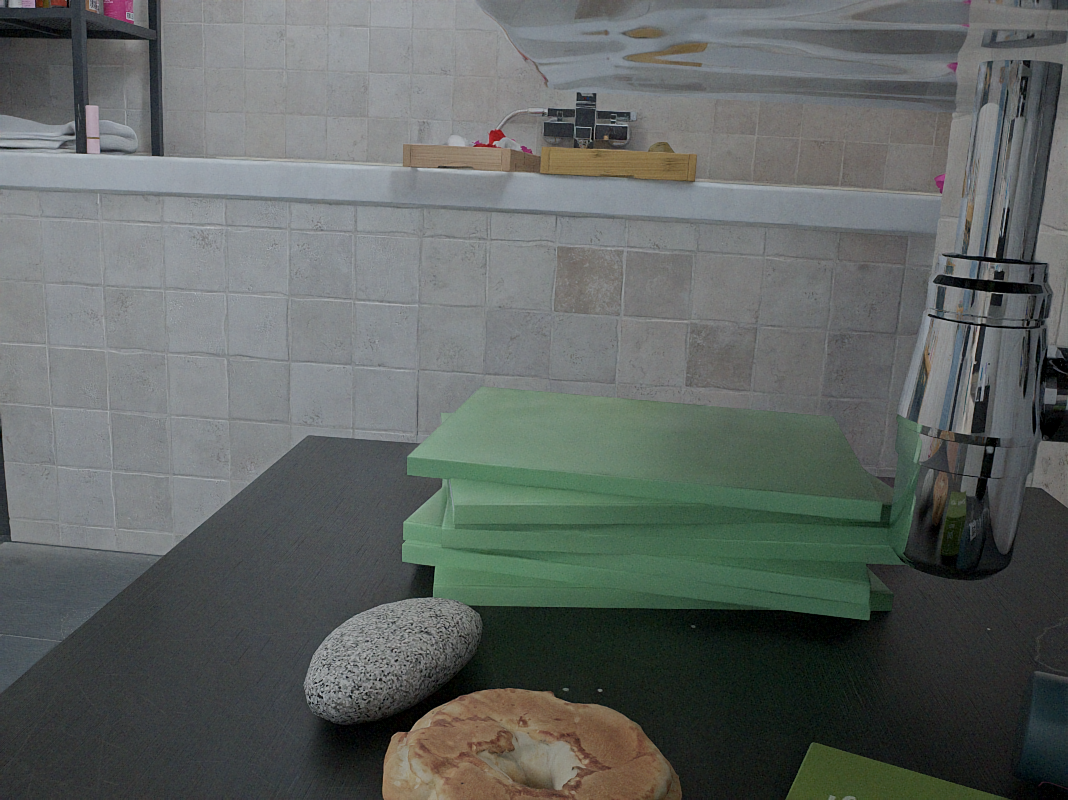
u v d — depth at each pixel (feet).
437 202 4.641
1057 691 1.059
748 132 7.328
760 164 7.373
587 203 4.578
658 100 7.334
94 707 1.170
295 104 7.589
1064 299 2.422
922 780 0.953
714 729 1.197
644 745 0.994
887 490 1.604
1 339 5.033
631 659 1.365
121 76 7.662
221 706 1.191
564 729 1.015
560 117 7.251
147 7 7.519
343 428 4.973
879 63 1.425
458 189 4.618
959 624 1.520
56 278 4.927
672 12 1.097
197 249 4.824
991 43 1.165
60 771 1.042
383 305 4.801
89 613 4.520
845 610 1.460
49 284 4.940
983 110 1.239
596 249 4.644
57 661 1.271
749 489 1.481
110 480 5.161
